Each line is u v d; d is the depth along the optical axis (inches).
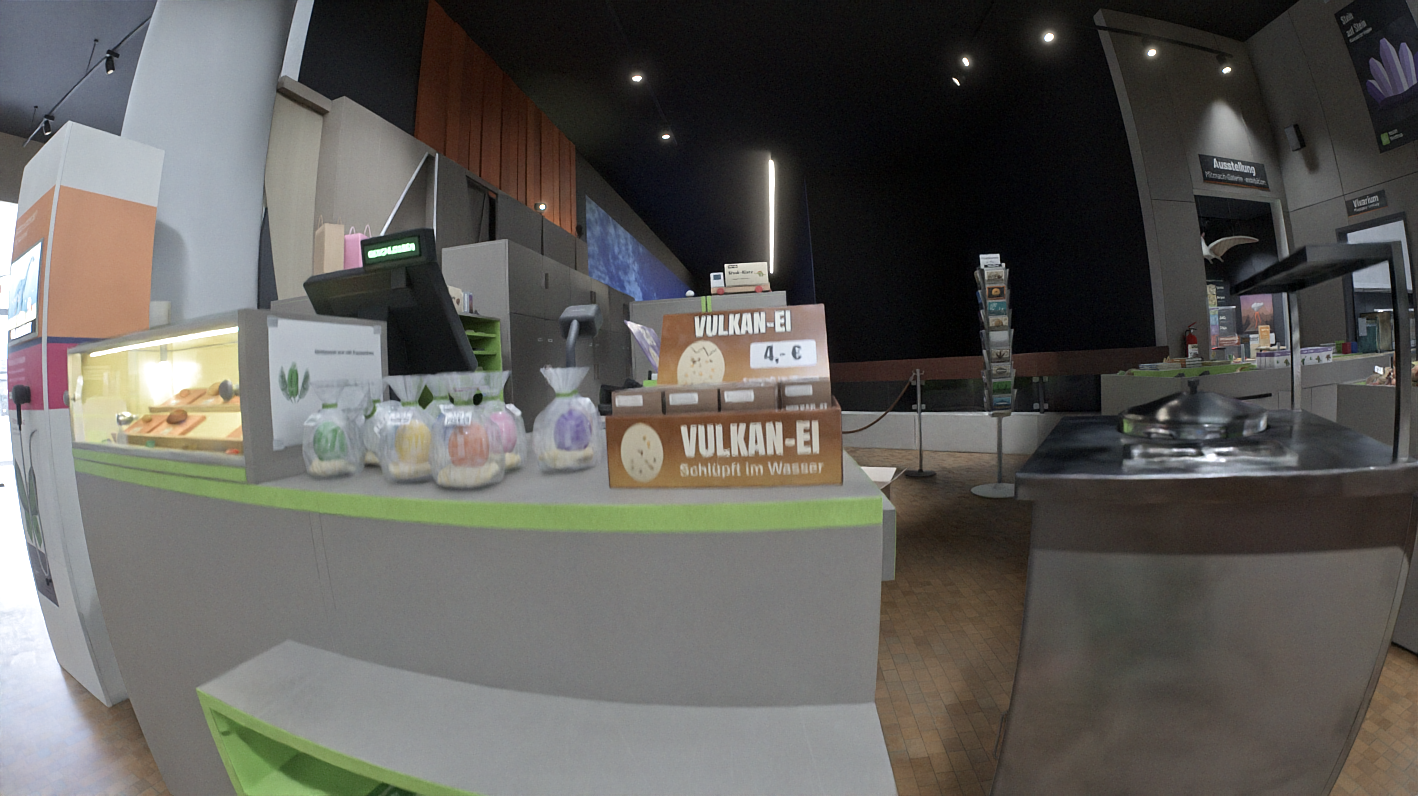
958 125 306.00
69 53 113.01
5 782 17.23
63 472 44.28
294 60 113.81
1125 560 25.99
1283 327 282.00
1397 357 13.73
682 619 23.16
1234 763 17.91
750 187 438.95
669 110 291.32
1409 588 24.51
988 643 70.92
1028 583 30.31
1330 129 109.18
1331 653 14.63
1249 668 18.93
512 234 213.68
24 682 36.00
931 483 179.08
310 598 26.58
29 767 22.37
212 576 28.25
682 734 20.89
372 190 128.45
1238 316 341.23
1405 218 76.89
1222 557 21.52
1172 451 30.23
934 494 164.15
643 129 315.91
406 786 16.96
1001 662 64.81
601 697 23.77
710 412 26.21
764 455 25.36
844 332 410.95
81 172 46.44
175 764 31.15
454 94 190.60
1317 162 122.22
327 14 119.72
